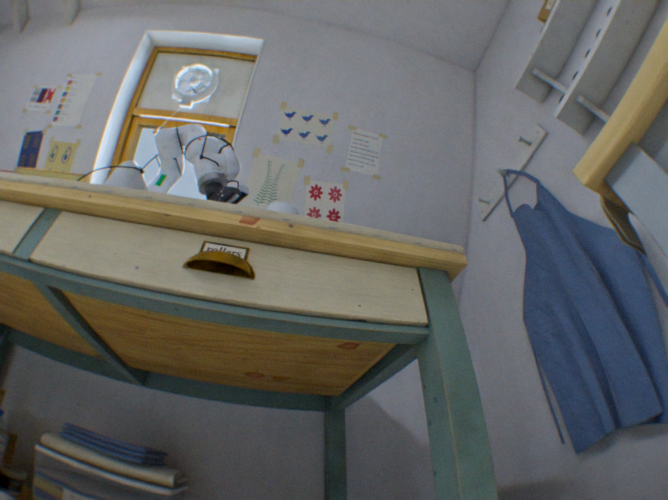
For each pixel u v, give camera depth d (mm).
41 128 944
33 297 411
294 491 762
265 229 423
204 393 848
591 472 484
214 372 647
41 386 682
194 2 1098
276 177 1191
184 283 358
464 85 1405
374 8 1187
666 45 126
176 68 1235
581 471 516
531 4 913
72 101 982
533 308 847
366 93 1282
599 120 671
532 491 645
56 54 938
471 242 1344
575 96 647
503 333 1027
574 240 708
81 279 318
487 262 1205
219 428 841
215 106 1281
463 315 1308
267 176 1184
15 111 891
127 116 1167
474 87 1419
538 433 727
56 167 973
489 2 1098
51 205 361
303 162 1215
